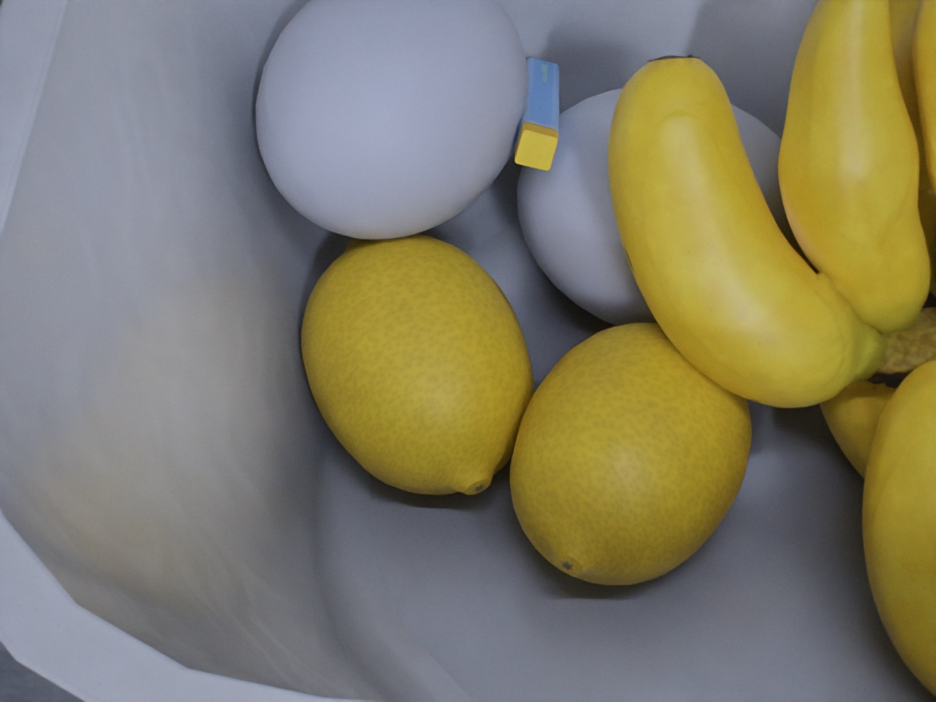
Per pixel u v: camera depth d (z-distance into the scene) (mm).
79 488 426
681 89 487
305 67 509
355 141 503
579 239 536
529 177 549
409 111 504
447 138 509
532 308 579
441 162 510
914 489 473
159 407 474
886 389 518
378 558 536
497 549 536
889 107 483
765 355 488
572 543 494
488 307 523
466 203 530
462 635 522
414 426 511
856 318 502
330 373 522
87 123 462
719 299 485
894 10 514
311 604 512
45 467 417
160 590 429
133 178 478
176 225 493
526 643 520
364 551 537
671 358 505
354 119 503
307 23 517
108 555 419
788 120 493
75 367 443
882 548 481
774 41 584
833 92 481
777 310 486
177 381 483
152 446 465
